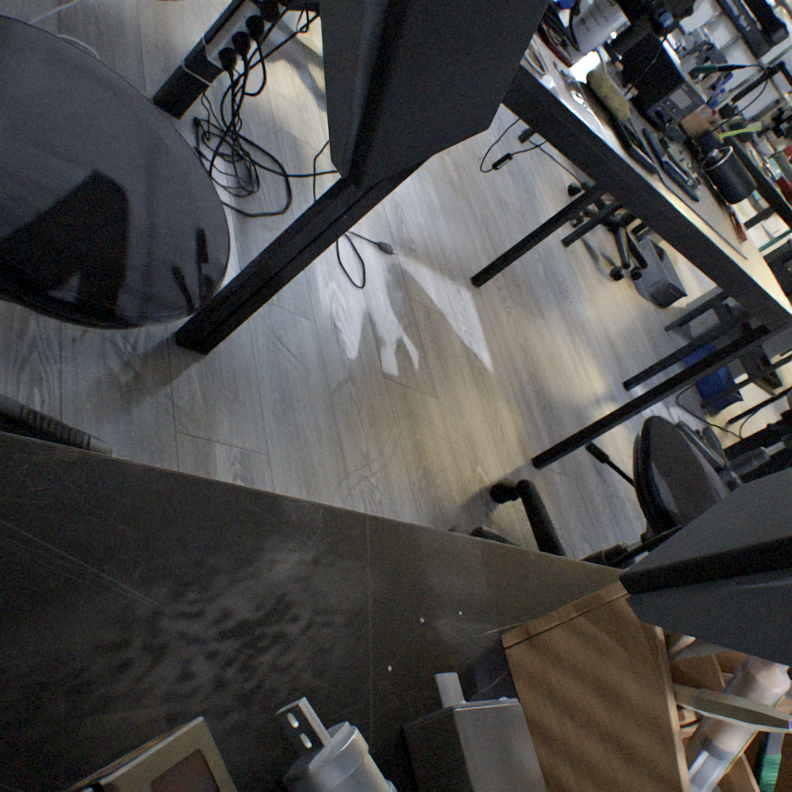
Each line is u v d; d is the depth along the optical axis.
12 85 0.724
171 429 1.347
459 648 0.385
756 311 1.799
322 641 0.325
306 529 0.351
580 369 2.870
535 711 0.391
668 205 1.430
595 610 0.382
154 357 1.402
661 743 0.349
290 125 2.202
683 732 0.406
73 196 0.709
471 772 0.307
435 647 0.373
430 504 1.782
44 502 0.268
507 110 3.916
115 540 0.280
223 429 1.435
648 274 4.136
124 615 0.268
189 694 0.271
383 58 0.065
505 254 2.492
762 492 0.070
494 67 0.075
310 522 0.355
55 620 0.250
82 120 0.769
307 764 0.266
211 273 0.804
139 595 0.276
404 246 2.338
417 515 1.726
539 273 3.066
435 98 0.073
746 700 0.324
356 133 0.075
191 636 0.282
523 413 2.354
